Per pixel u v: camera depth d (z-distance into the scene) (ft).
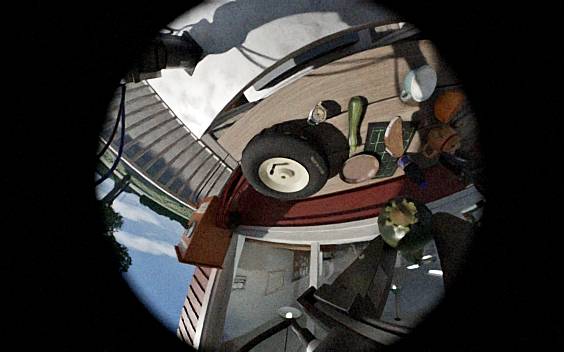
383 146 0.957
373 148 1.008
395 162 1.084
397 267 13.275
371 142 0.957
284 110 0.861
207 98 0.695
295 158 0.915
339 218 1.536
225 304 1.425
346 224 1.394
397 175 1.269
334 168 1.357
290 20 0.283
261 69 0.547
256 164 1.012
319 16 0.247
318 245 1.629
